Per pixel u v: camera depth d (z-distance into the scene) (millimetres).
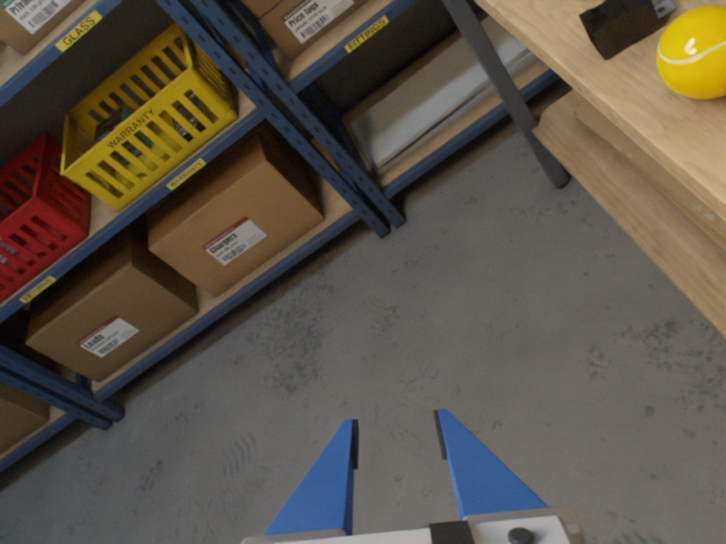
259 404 1784
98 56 1831
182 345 2117
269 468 1644
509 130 1827
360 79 2066
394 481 1433
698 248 1113
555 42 604
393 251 1820
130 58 1727
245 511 1613
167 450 1886
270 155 1756
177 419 1935
